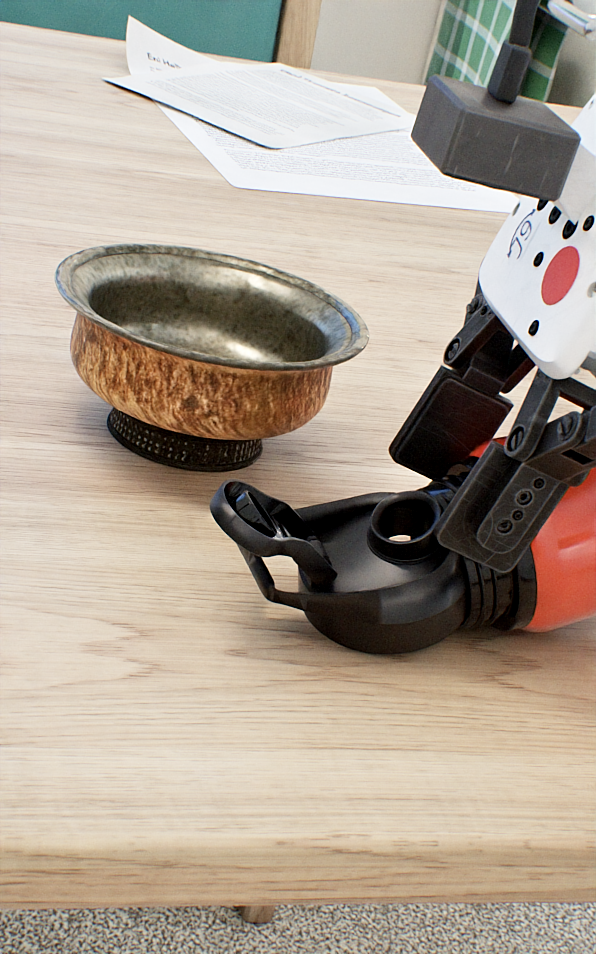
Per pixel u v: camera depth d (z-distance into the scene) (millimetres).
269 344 794
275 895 541
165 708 582
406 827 552
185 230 1015
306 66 1798
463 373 670
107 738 560
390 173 1207
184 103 1253
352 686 618
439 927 1733
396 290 999
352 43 2223
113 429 755
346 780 567
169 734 569
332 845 539
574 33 1893
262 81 1355
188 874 528
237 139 1203
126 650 608
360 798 560
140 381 706
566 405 896
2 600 620
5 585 629
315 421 814
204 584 659
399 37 2236
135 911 1662
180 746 565
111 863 519
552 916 1786
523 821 568
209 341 799
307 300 782
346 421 821
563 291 597
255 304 792
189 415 707
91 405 778
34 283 893
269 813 543
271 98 1317
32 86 1212
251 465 758
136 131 1171
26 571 641
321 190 1139
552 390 600
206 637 626
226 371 699
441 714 614
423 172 1227
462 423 675
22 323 844
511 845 558
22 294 876
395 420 834
